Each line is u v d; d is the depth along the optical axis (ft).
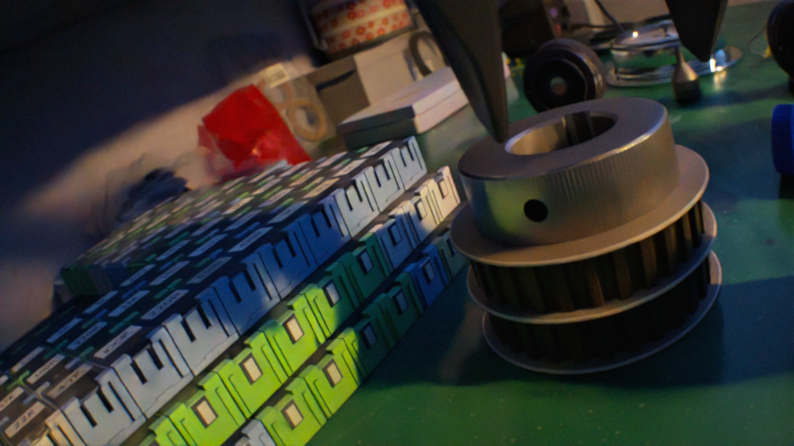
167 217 1.237
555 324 0.600
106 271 0.995
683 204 0.537
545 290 0.586
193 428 0.538
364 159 0.952
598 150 0.544
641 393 0.516
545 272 0.577
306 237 0.756
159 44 2.184
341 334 0.725
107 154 1.958
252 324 0.661
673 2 0.500
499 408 0.587
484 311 0.783
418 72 3.026
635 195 0.544
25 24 1.421
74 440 0.437
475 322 0.774
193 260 0.825
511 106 2.002
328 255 0.787
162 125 2.184
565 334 0.599
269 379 0.636
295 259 0.735
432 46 3.191
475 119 2.003
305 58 2.919
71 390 0.528
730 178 0.859
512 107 1.981
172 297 0.635
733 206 0.772
